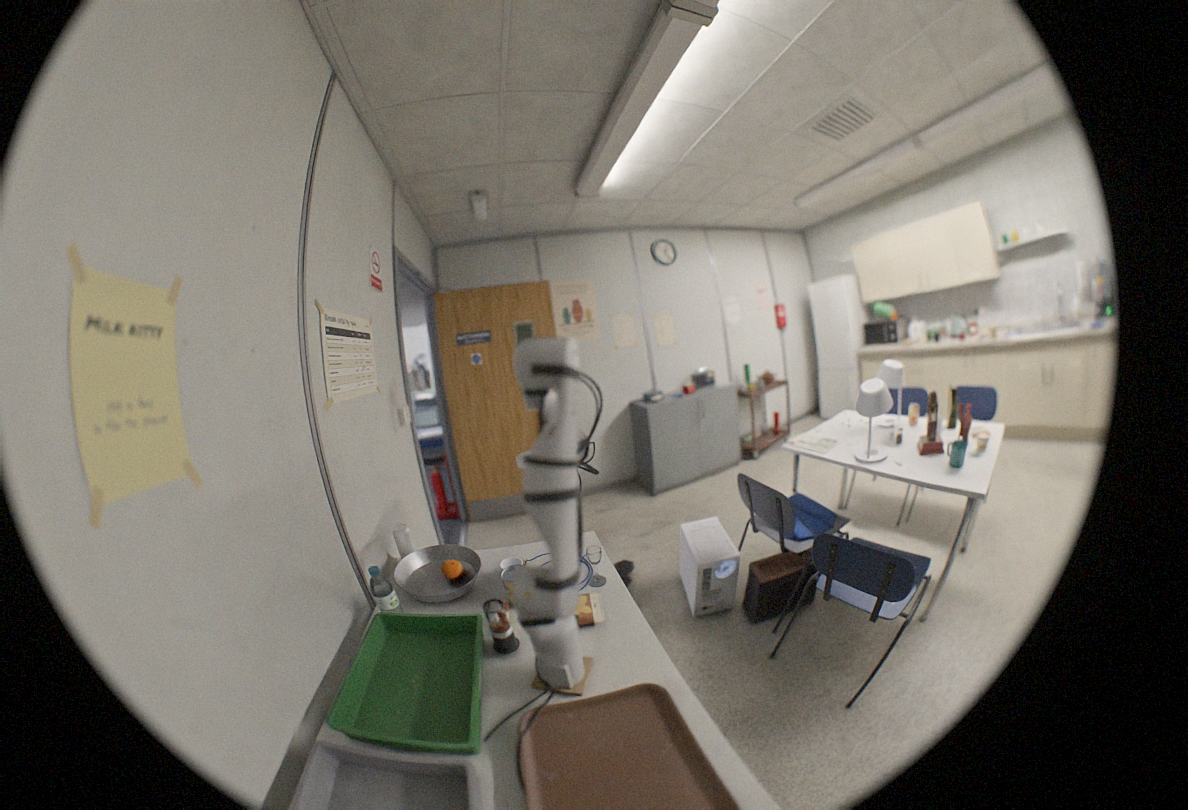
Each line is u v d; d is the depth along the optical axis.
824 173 1.900
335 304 0.922
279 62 0.453
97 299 0.115
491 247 2.935
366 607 0.606
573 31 0.843
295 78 0.550
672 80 1.117
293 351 0.652
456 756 0.183
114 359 0.144
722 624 0.940
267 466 0.461
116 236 0.142
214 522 0.265
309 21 0.509
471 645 0.512
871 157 1.489
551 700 0.342
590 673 0.410
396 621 0.536
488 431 2.609
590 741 0.222
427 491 1.517
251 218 0.489
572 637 0.399
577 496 0.470
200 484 0.266
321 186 0.819
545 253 3.003
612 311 3.045
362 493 0.859
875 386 0.902
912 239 1.748
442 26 0.734
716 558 1.077
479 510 2.515
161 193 0.221
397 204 1.739
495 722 0.281
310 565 0.473
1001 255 0.769
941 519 0.658
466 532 2.301
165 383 0.240
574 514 0.462
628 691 0.328
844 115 1.104
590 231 3.086
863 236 2.583
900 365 1.028
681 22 0.701
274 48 0.409
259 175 0.497
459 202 2.135
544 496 0.450
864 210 2.475
